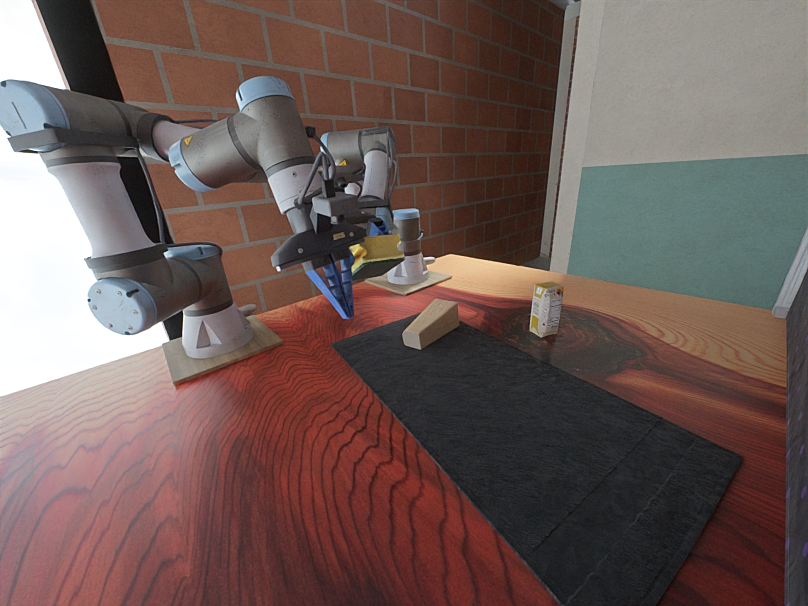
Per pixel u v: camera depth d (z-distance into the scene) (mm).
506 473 330
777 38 1243
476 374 494
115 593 255
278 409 455
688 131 1514
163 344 657
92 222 408
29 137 355
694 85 1452
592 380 467
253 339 650
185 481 352
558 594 233
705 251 1601
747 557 248
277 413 448
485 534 279
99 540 297
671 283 1746
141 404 488
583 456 342
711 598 227
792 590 216
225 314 602
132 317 435
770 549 252
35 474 374
